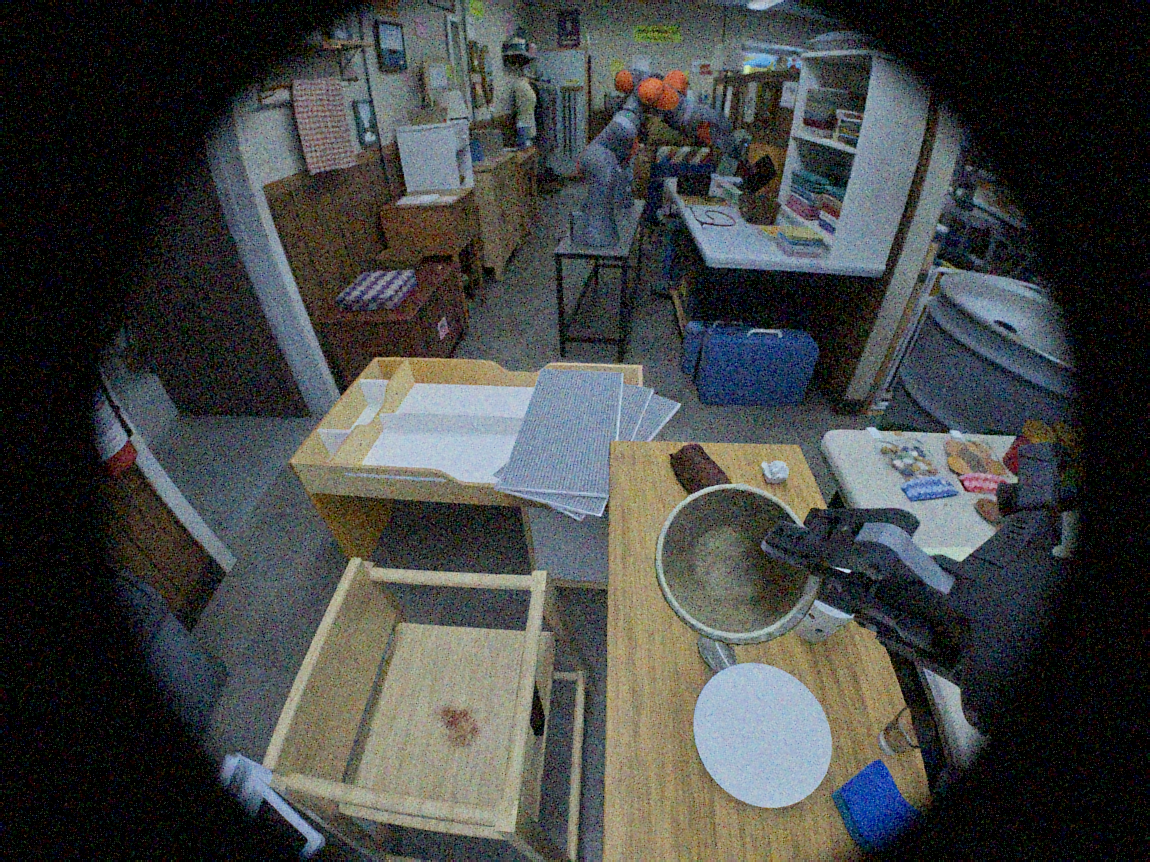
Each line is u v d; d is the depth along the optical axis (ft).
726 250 5.647
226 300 5.562
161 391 7.769
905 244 5.065
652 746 1.525
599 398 4.030
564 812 3.110
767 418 6.845
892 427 2.966
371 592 2.176
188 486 5.760
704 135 6.752
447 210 7.539
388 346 6.549
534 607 2.030
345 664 1.913
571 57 18.972
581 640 4.202
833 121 5.411
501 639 2.570
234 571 4.717
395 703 2.273
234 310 5.664
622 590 2.021
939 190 4.575
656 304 10.173
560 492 3.162
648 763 1.481
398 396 4.686
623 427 3.779
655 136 15.402
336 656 1.844
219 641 4.053
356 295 6.361
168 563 3.873
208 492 5.676
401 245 7.976
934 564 0.500
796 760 1.450
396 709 2.248
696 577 1.046
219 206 4.763
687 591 0.966
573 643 2.776
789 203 6.884
